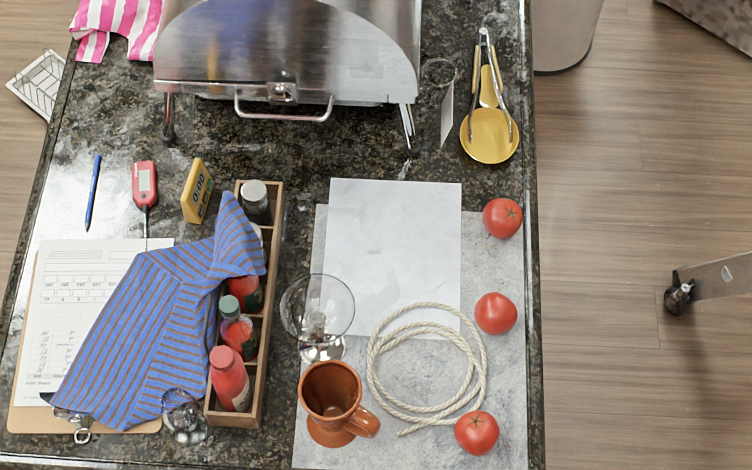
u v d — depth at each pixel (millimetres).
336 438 1341
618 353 2390
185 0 1324
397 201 1544
